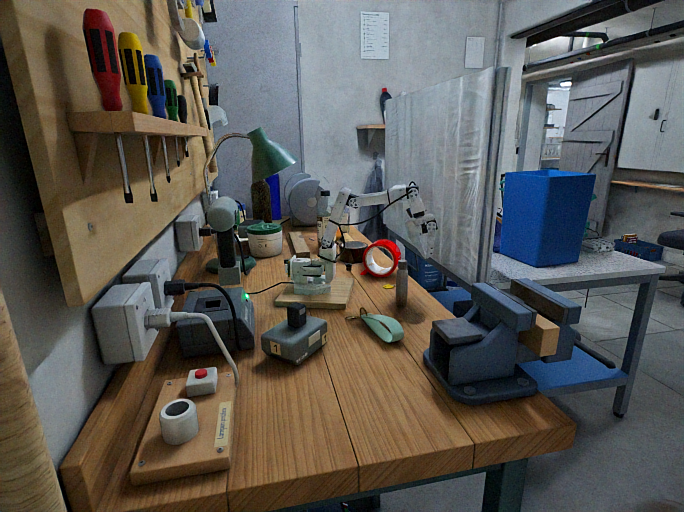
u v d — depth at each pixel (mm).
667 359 2212
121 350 501
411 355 695
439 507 1356
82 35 437
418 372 643
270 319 842
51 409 388
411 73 2850
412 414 546
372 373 643
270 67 1794
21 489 226
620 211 4333
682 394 1915
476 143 1327
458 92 1409
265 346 673
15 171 369
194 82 1059
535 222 1527
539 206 1498
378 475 473
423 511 1343
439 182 1609
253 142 1095
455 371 575
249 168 1901
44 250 386
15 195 363
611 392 1939
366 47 2730
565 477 1465
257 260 1254
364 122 2882
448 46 2853
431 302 913
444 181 1548
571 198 1500
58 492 250
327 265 923
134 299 502
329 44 2681
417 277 2914
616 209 4380
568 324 571
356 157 2942
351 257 1161
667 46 3695
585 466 1511
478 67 2939
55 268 417
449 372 586
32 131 339
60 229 366
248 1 1701
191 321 681
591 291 3181
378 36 2726
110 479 450
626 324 2624
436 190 1628
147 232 624
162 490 435
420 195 1819
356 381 622
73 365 437
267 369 659
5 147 351
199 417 519
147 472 437
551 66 4609
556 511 1334
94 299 504
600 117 4257
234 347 703
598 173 4313
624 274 1515
